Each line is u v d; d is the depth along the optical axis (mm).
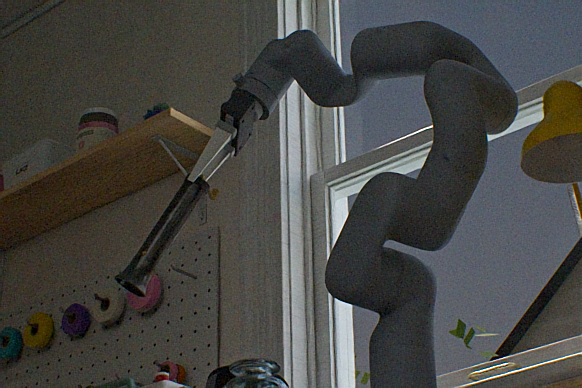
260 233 2685
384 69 1980
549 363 2075
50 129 3392
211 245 2770
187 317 2743
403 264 1841
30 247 3267
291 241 2648
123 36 3312
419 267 1862
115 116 3044
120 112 3203
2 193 3072
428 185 1832
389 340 1803
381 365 1795
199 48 3076
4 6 3800
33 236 3263
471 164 1817
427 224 1811
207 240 2785
